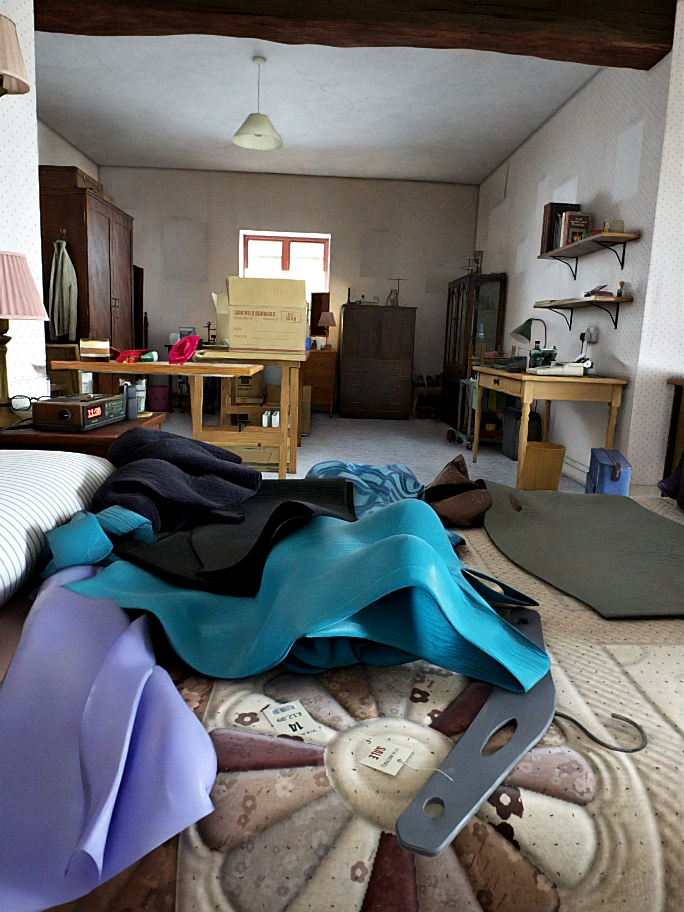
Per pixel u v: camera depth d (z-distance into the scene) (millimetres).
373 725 521
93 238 4919
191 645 600
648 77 3223
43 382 1898
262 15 2876
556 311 4153
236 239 6715
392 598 612
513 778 463
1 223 1609
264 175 6607
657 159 3123
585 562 920
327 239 6961
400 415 6679
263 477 3719
